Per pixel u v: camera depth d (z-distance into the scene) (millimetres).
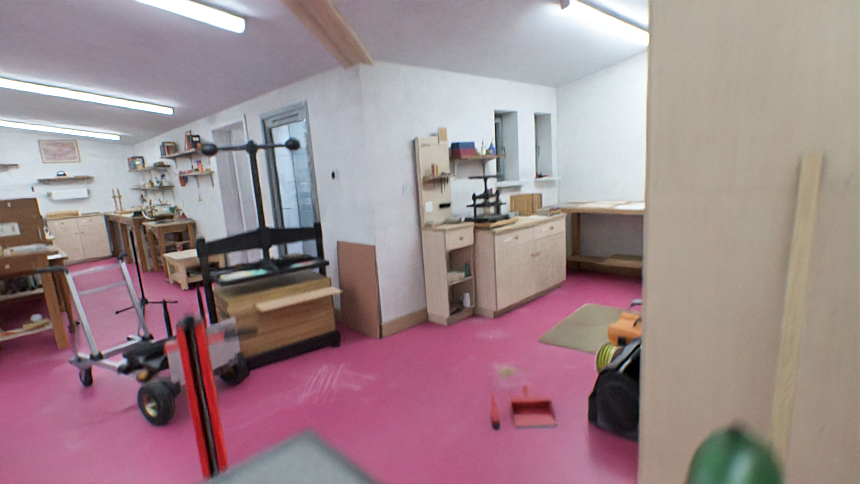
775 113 1272
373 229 3445
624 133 4707
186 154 6251
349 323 3849
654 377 1662
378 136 3397
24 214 3850
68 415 2678
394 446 2175
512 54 3773
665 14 1427
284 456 880
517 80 4571
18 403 2872
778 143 1279
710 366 1515
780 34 1233
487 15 2938
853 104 1153
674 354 1595
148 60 3459
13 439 2452
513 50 3683
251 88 4169
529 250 4091
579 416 2323
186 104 4958
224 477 832
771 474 614
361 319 3705
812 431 1340
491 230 3705
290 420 2468
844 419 1279
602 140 4890
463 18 2912
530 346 3237
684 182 1474
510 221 3917
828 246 1239
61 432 2494
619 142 4761
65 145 8094
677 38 1415
